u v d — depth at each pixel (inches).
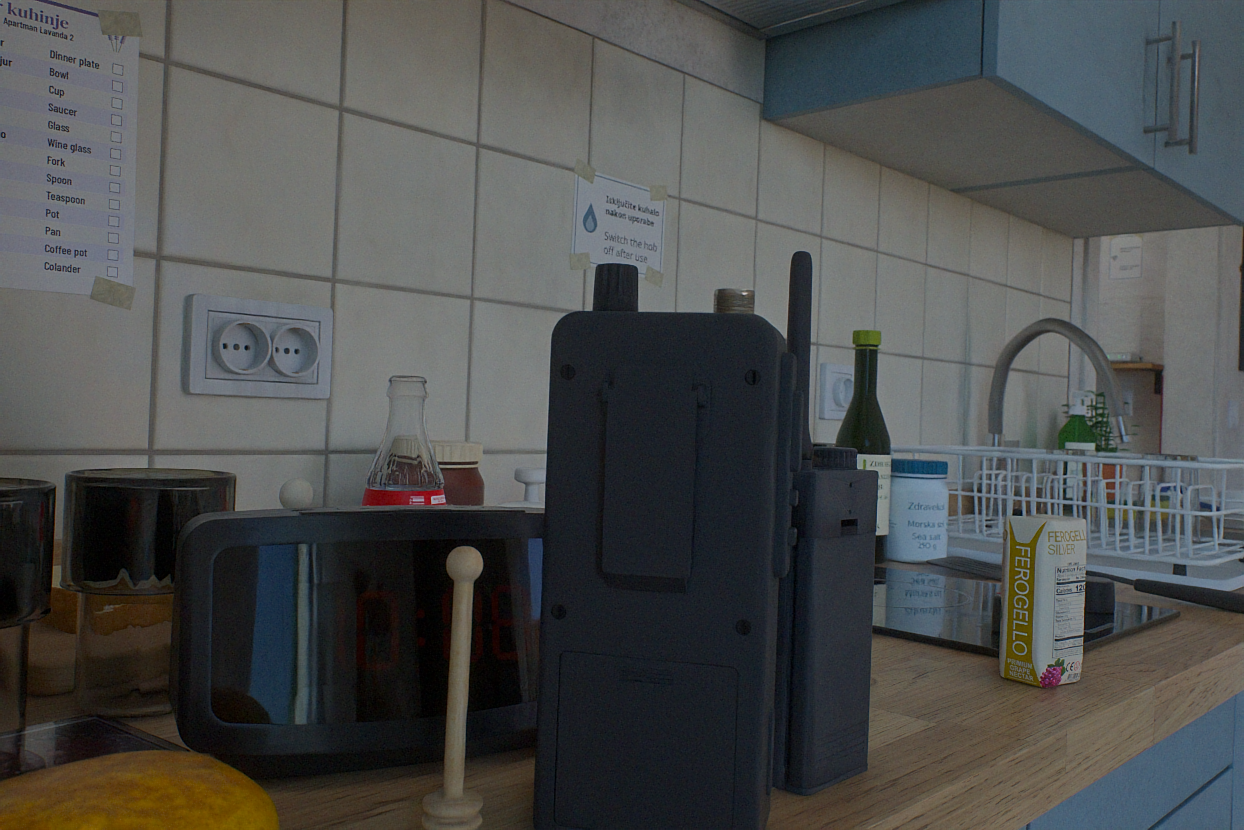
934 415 67.95
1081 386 85.48
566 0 43.86
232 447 33.81
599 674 14.87
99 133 30.63
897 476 46.87
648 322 14.78
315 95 35.64
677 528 14.28
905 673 25.92
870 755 19.44
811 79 51.69
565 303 44.23
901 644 29.31
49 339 29.82
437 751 18.03
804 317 17.68
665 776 14.62
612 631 14.84
